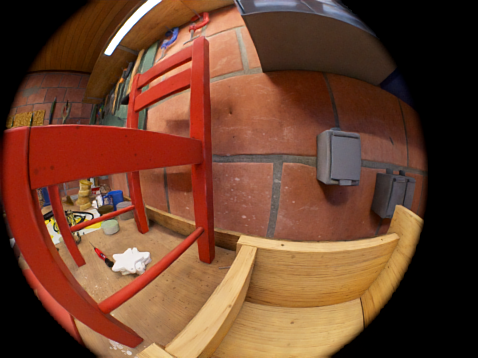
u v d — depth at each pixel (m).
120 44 0.246
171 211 0.372
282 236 0.222
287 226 0.215
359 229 0.124
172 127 0.324
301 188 0.196
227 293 0.055
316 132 0.168
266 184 0.229
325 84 0.133
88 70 0.578
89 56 0.393
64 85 0.387
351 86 0.097
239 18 0.163
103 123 0.664
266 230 0.238
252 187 0.243
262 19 0.059
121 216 0.380
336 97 0.128
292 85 0.170
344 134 0.101
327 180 0.130
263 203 0.236
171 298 0.129
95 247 0.187
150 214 0.407
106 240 0.245
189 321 0.090
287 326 0.054
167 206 0.380
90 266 0.132
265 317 0.081
